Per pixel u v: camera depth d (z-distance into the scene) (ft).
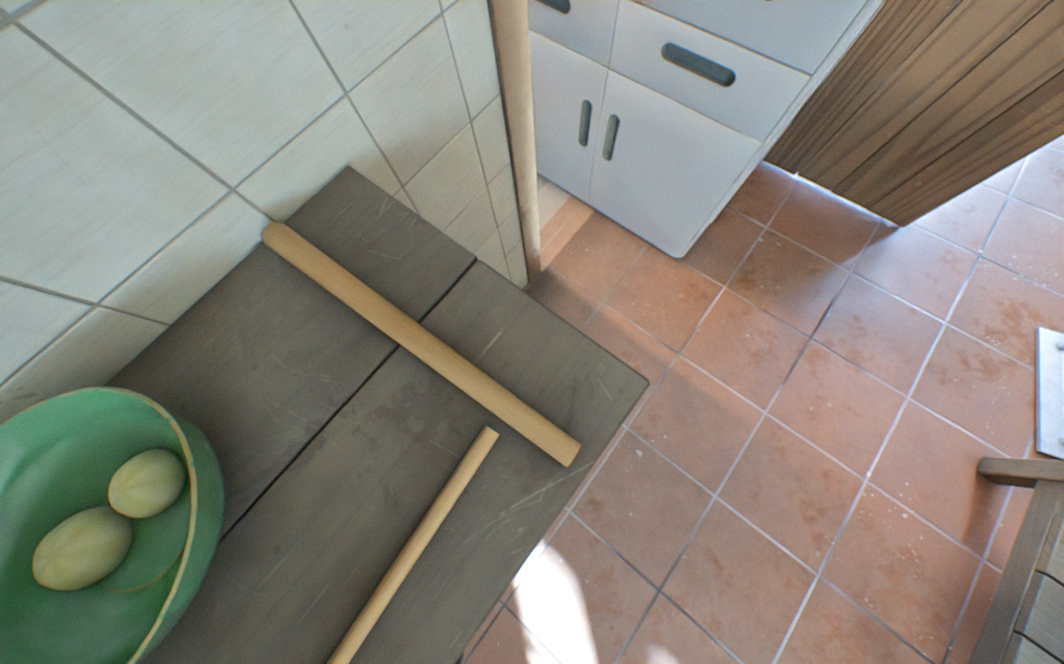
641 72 2.676
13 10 0.669
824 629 2.990
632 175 3.572
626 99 2.940
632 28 2.473
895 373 3.604
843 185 4.126
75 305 1.000
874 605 3.017
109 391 0.905
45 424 0.943
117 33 0.779
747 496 3.349
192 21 0.856
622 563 3.250
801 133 3.986
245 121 1.060
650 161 3.277
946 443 3.368
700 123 2.671
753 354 3.772
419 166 1.727
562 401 1.035
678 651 3.015
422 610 0.894
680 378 3.748
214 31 0.896
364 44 1.197
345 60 1.179
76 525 0.922
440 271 1.206
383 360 1.124
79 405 0.945
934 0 2.696
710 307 3.975
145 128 0.901
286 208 1.321
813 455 3.419
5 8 0.661
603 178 3.907
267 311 1.205
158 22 0.816
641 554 3.262
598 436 0.996
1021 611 2.479
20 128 0.752
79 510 1.002
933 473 3.297
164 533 0.981
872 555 3.130
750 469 3.421
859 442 3.426
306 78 1.120
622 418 1.007
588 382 1.047
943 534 3.141
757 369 3.719
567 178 4.360
